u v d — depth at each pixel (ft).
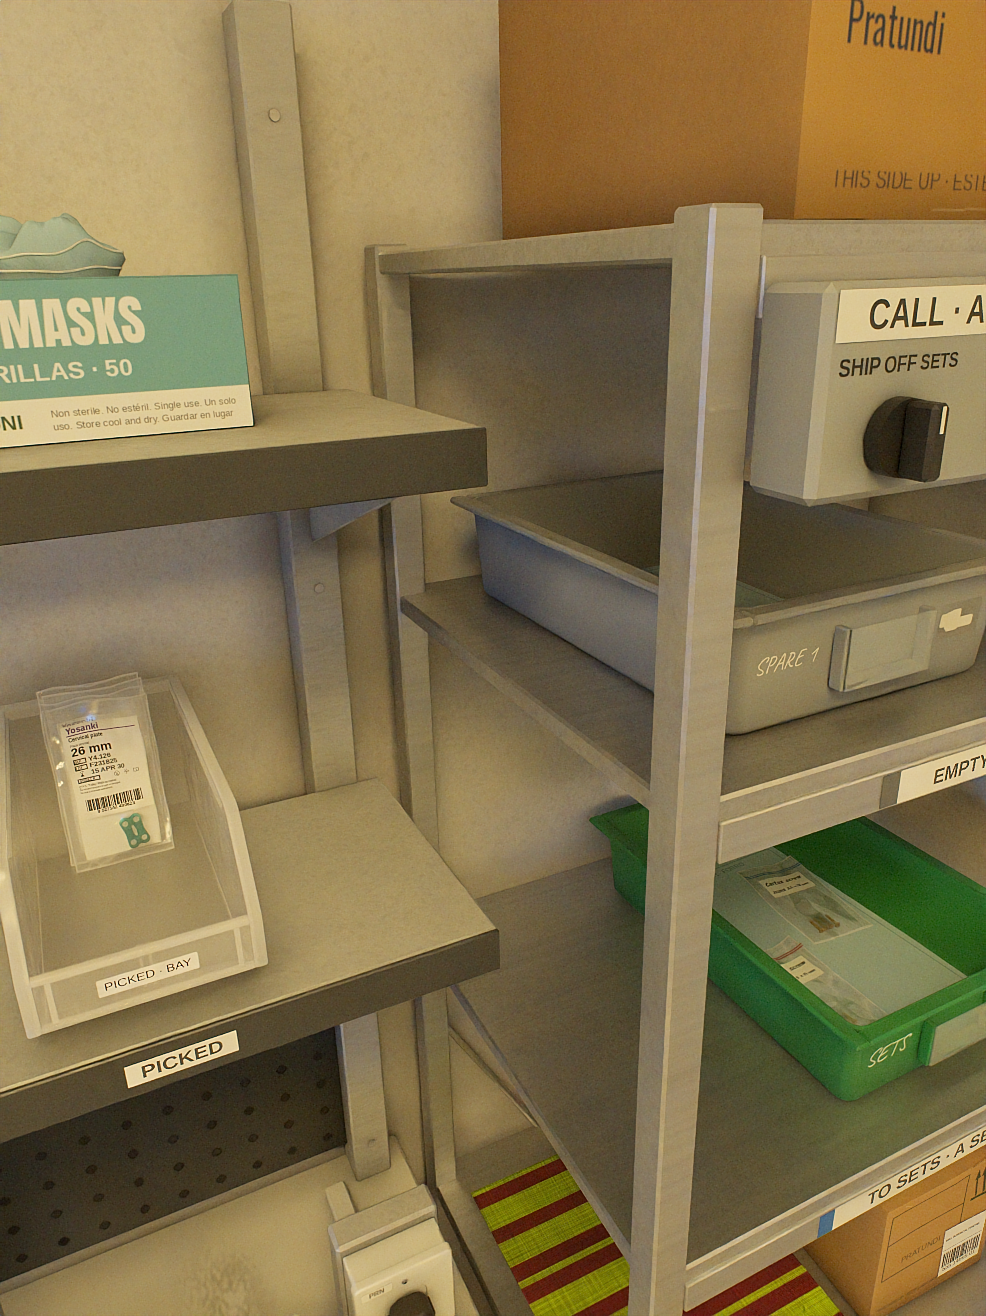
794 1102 2.492
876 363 1.291
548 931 3.166
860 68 1.537
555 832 3.511
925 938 3.042
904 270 1.442
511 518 2.423
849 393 1.287
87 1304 3.029
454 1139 3.798
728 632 1.526
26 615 2.469
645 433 3.125
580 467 3.058
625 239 1.465
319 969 2.093
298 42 2.322
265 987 2.043
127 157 2.243
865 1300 3.076
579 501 2.821
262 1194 3.380
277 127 2.215
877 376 1.299
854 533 2.400
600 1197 2.249
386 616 2.924
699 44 1.674
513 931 3.171
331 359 2.602
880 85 1.567
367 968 2.093
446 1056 3.415
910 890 3.074
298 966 2.103
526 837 3.457
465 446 1.777
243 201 2.340
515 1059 2.652
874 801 1.828
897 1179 2.354
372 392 2.681
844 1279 3.160
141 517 1.564
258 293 2.371
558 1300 3.193
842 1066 2.432
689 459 1.410
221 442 1.688
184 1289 3.067
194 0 2.202
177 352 1.756
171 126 2.262
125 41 2.169
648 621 1.993
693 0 1.669
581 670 2.201
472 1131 3.828
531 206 2.227
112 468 1.521
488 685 3.171
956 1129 2.431
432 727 2.944
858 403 1.300
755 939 3.082
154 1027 1.941
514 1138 3.808
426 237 2.609
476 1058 3.578
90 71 2.159
